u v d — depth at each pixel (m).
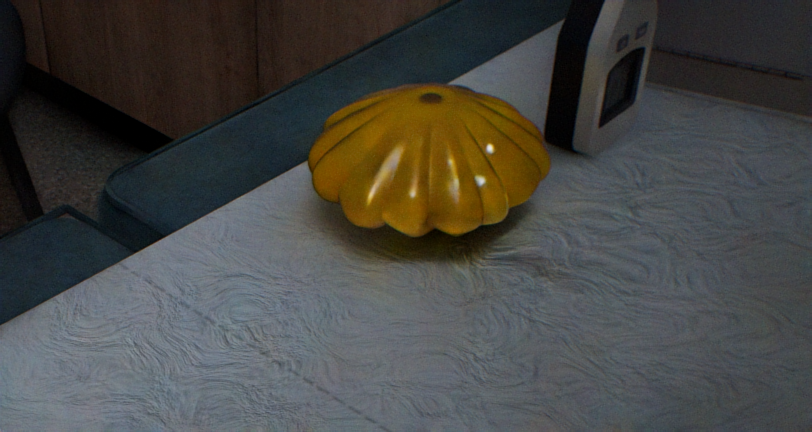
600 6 0.699
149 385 0.621
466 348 0.629
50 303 0.675
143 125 2.158
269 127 0.800
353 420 0.594
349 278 0.677
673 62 0.785
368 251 0.694
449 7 0.915
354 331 0.644
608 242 0.687
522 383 0.607
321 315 0.655
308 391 0.611
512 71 0.833
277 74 1.753
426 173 0.653
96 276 0.691
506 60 0.844
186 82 1.913
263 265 0.690
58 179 2.141
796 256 0.668
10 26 1.517
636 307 0.645
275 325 0.651
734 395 0.593
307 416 0.598
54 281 0.692
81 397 0.617
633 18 0.706
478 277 0.671
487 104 0.680
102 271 0.694
